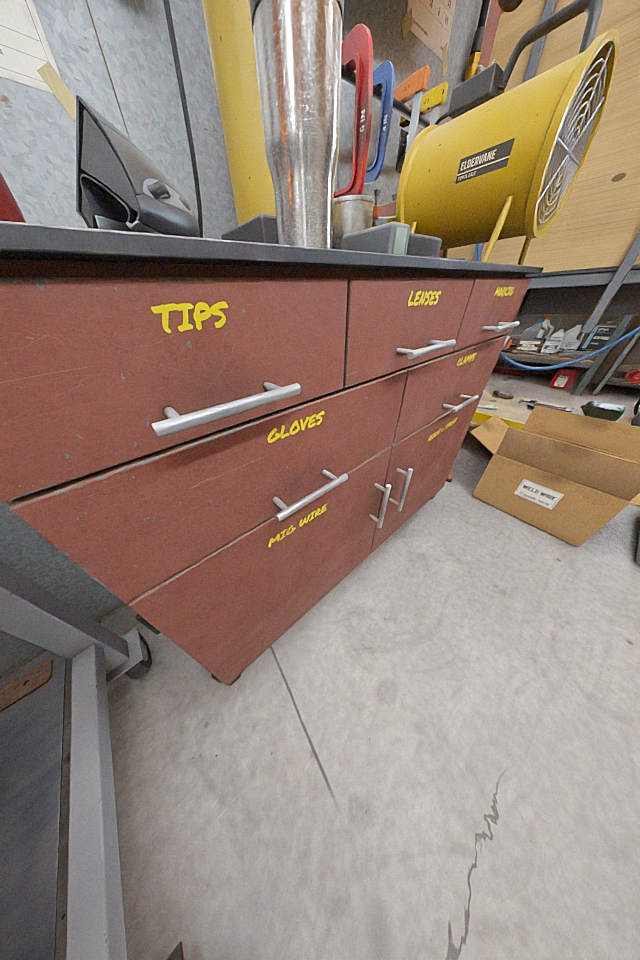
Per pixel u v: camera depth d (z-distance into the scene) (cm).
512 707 58.4
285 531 43.8
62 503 20.1
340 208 46.5
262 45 19.7
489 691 60.9
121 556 25.6
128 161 15.7
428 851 43.9
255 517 36.7
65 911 41.0
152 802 49.7
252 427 28.9
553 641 68.9
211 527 31.9
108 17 35.0
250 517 36.0
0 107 33.0
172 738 56.9
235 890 41.8
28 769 35.2
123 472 22.0
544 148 41.6
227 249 18.6
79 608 73.1
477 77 48.6
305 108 20.8
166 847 45.5
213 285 20.0
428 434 68.5
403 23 58.3
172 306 18.8
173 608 34.3
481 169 48.4
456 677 63.5
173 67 40.4
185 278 18.7
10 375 15.3
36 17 31.9
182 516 28.3
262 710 60.1
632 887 40.4
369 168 60.2
